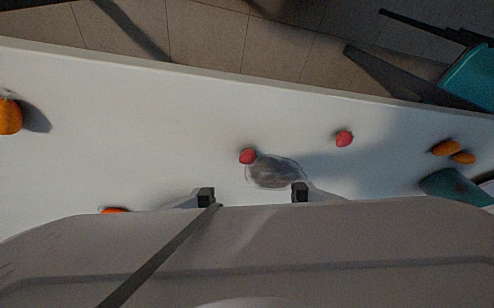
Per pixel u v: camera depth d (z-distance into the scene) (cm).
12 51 14.9
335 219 7.3
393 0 80.1
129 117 20.5
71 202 29.1
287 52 88.5
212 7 72.3
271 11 76.2
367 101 24.2
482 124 31.3
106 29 72.0
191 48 81.1
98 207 31.0
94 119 20.0
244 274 5.4
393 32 89.6
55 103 18.3
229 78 19.8
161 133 22.6
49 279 5.5
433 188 40.2
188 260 5.7
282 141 26.8
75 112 19.2
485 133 33.3
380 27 87.0
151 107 20.1
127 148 23.4
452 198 37.1
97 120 20.2
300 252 5.8
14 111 17.0
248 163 25.4
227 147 26.0
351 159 32.6
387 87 111.6
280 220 7.5
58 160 23.1
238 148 26.4
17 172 23.4
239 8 73.9
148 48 78.6
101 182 27.0
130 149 23.6
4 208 27.7
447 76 59.3
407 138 30.9
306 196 12.3
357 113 25.3
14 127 17.6
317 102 23.0
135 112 20.2
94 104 18.9
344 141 25.6
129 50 78.1
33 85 16.9
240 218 7.8
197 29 76.6
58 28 69.7
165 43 78.3
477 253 5.4
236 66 89.4
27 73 16.1
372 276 5.1
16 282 5.3
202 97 20.2
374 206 8.1
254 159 25.5
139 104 19.6
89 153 23.1
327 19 81.3
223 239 6.6
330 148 29.6
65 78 16.9
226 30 78.4
